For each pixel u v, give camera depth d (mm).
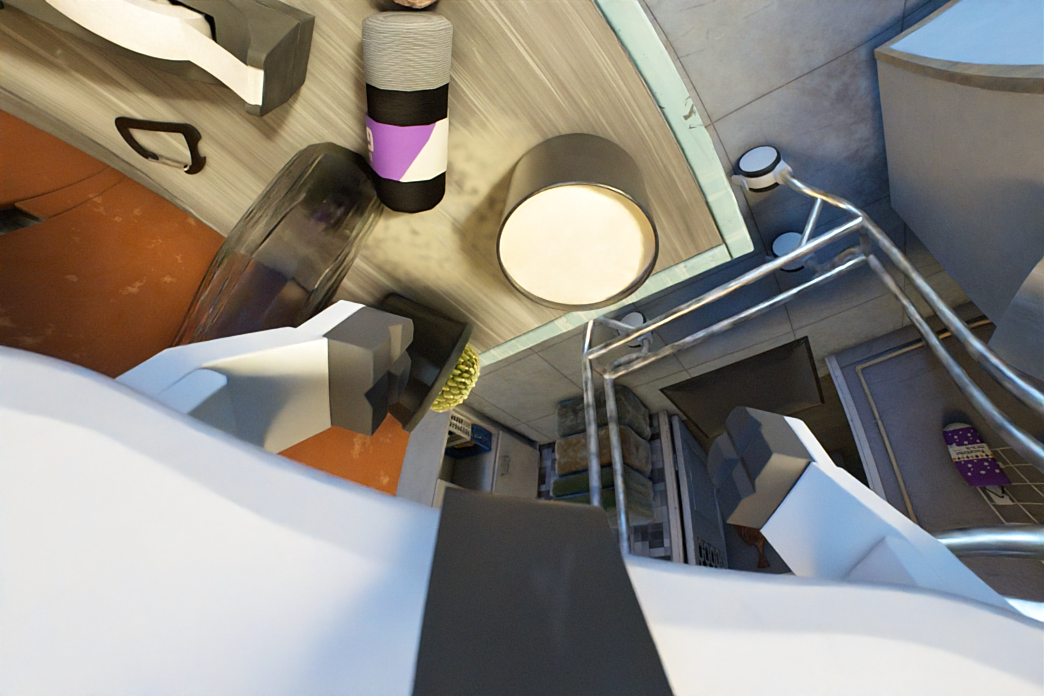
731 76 698
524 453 2059
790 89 693
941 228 585
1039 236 407
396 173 212
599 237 229
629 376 1622
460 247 314
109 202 235
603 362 1555
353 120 230
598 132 231
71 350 193
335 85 210
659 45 185
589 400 909
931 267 995
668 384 1652
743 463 68
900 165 640
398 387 74
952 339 1083
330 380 61
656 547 1507
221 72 152
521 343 409
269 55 144
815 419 1845
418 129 194
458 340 324
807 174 847
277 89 170
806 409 1765
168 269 259
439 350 316
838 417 1821
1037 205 395
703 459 2081
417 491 1616
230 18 145
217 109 214
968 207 489
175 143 232
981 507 847
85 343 199
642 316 1198
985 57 402
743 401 1720
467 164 254
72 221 215
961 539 343
